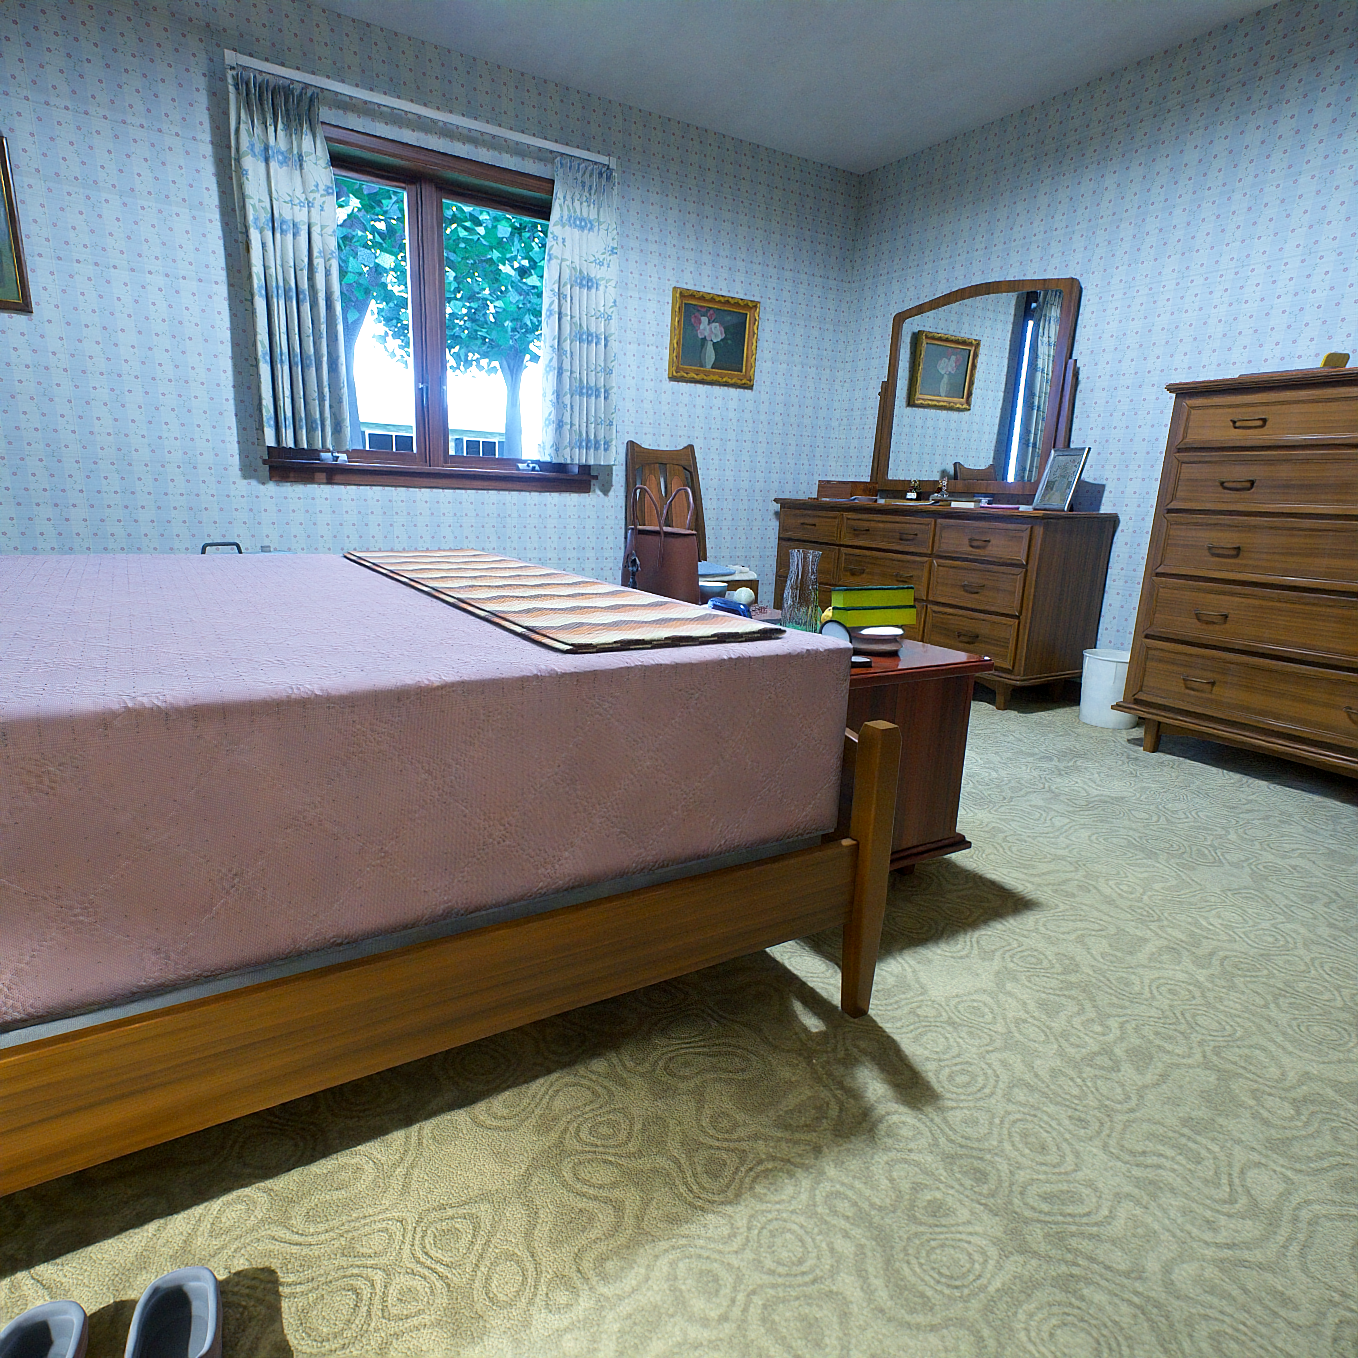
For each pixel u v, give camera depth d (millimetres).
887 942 1668
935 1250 1006
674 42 3258
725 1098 1230
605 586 1747
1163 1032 1433
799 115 3835
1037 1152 1160
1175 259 3235
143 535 3192
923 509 3685
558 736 1071
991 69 3385
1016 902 1857
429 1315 906
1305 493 2526
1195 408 2754
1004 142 3795
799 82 3532
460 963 1032
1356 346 2802
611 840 1148
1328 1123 1248
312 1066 962
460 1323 899
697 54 3339
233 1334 884
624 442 4123
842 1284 958
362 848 970
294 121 3055
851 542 4095
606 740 1110
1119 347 3432
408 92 3344
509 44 3330
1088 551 3434
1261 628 2649
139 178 2980
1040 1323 928
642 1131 1162
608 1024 1383
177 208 3049
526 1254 977
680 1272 963
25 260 2856
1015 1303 948
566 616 1361
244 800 894
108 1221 1008
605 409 3879
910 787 1777
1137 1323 935
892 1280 966
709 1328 903
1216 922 1814
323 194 3134
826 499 4580
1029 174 3705
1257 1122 1241
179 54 2971
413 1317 904
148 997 895
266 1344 875
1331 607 2496
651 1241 999
